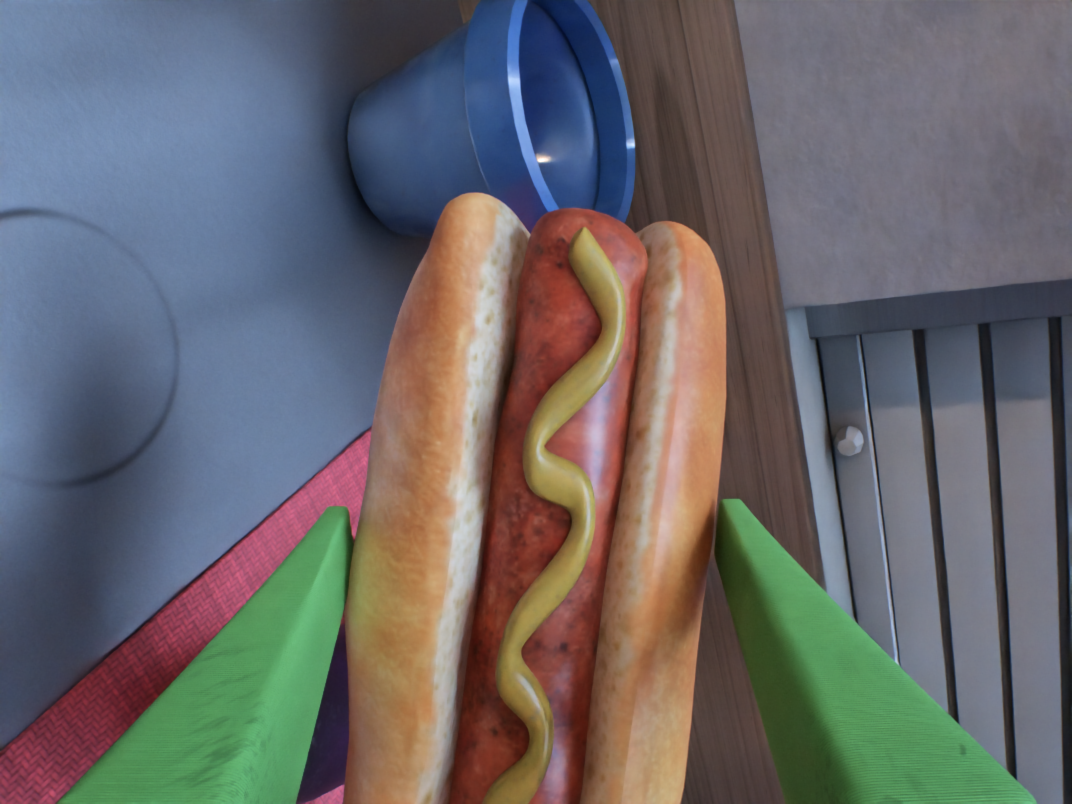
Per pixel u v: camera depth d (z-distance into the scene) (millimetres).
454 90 283
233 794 93
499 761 135
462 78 281
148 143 247
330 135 316
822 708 103
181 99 258
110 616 229
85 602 223
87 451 226
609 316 136
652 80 389
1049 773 684
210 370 263
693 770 564
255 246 281
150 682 236
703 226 407
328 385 308
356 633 144
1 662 203
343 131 322
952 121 420
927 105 422
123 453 235
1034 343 557
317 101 311
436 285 141
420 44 368
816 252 477
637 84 393
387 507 143
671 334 142
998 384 578
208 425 261
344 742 235
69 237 225
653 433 141
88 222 230
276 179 291
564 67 339
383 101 309
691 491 143
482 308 141
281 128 294
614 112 347
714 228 405
